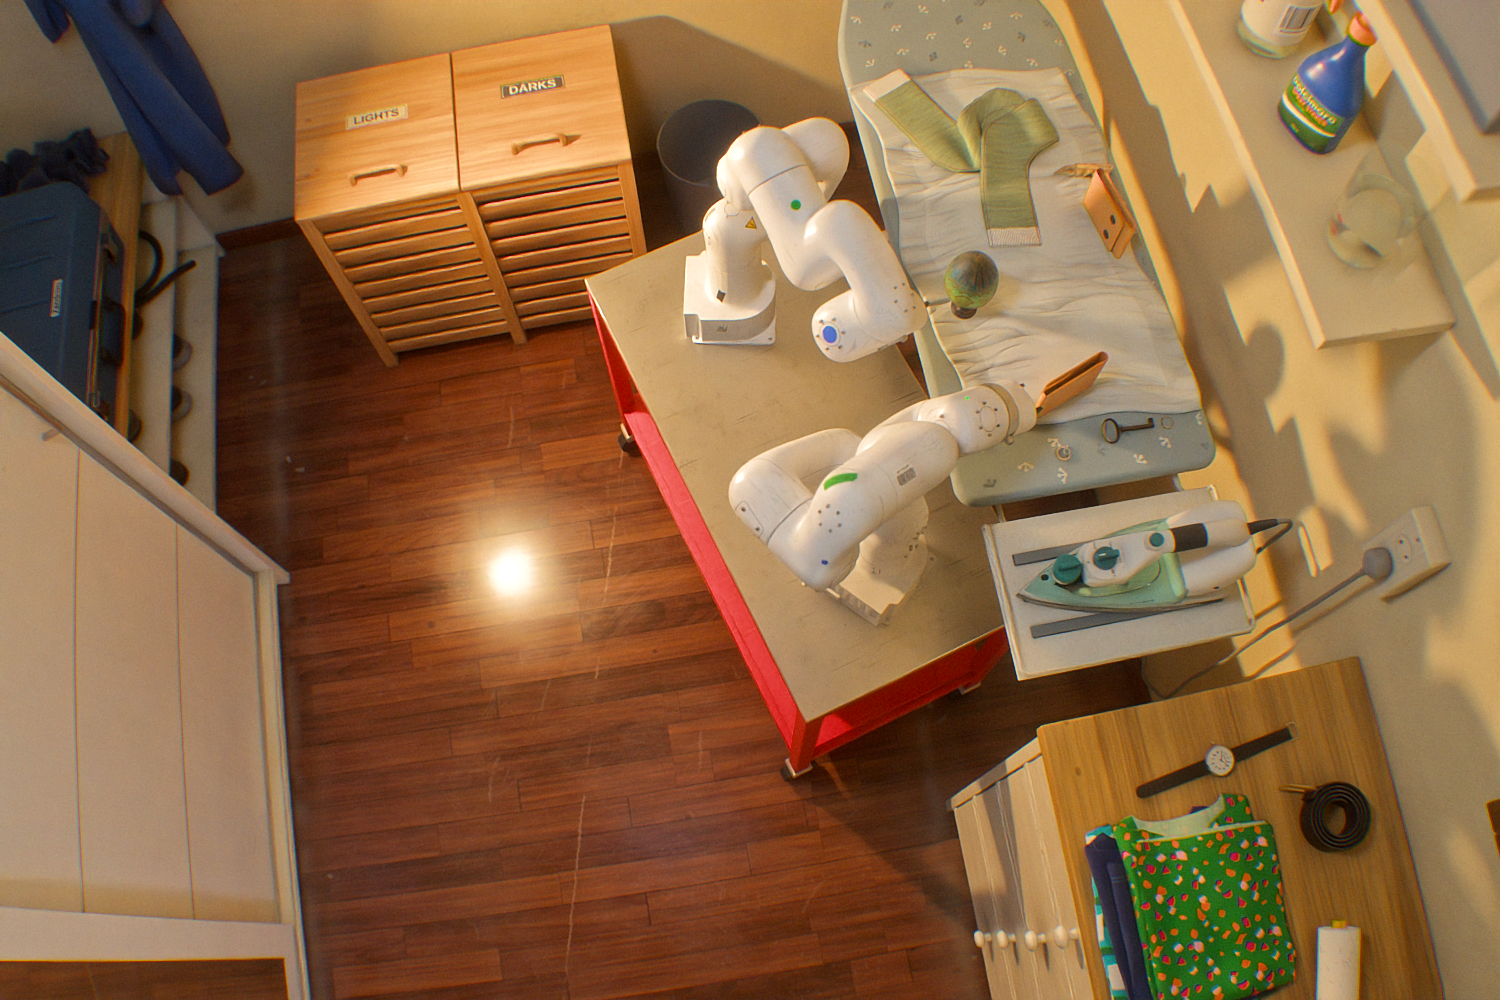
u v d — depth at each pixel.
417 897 2.241
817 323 1.369
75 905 1.437
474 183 2.066
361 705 2.375
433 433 2.576
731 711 2.354
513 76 2.148
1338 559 1.473
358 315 2.405
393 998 2.174
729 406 1.833
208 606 2.101
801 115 2.703
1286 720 1.423
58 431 1.568
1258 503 1.686
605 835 2.276
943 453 1.327
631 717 2.355
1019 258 1.682
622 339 1.878
